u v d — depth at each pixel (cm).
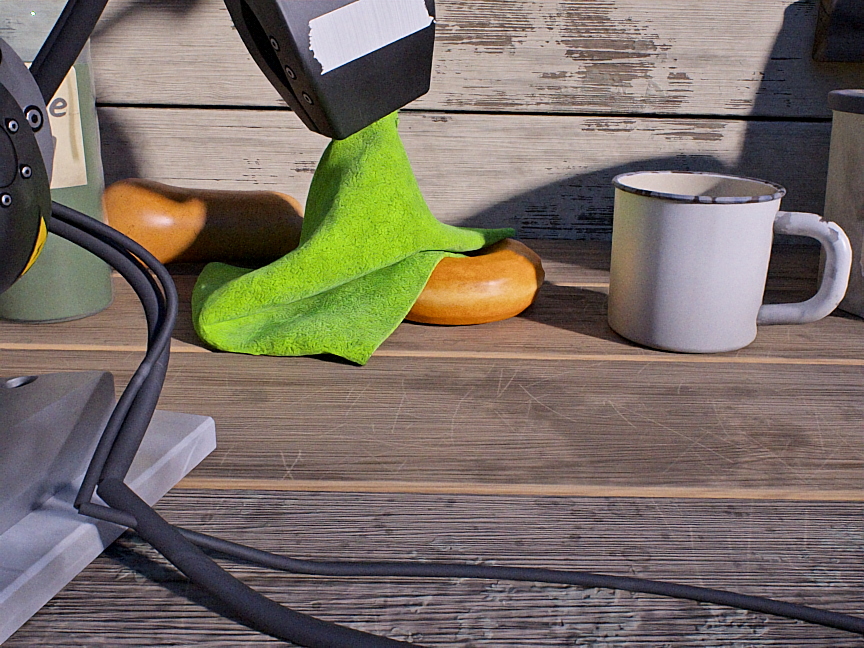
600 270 57.7
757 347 43.6
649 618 23.0
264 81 63.1
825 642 22.2
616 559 25.5
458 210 66.1
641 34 62.0
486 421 34.6
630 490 29.7
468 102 63.6
